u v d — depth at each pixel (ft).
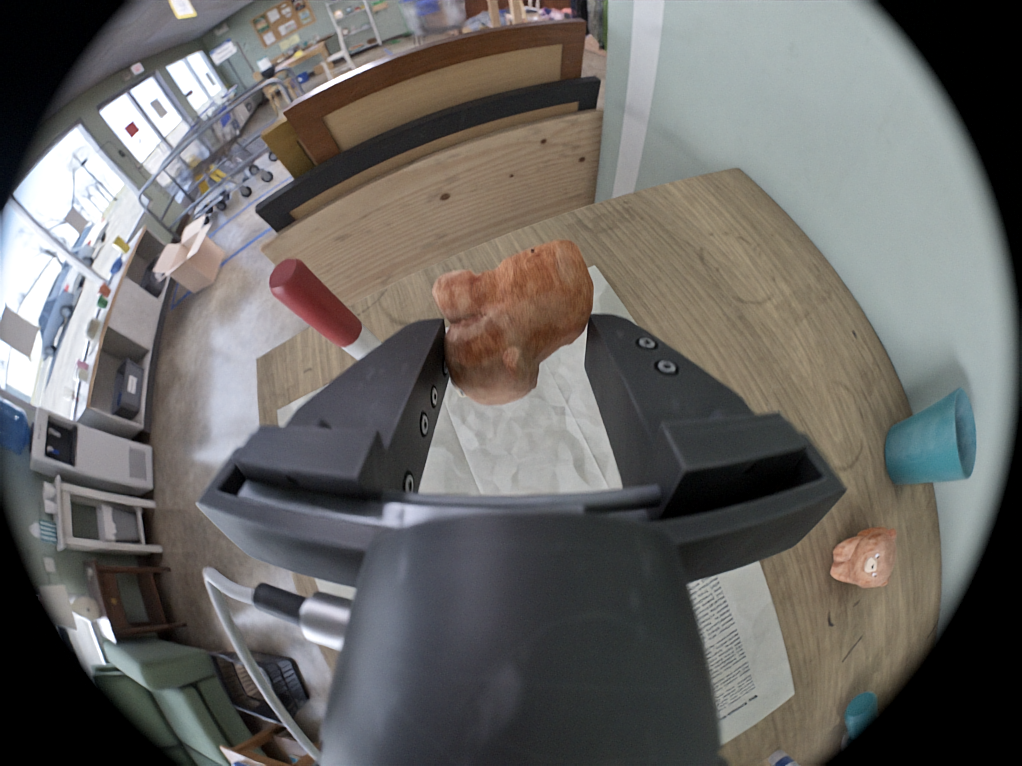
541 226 0.878
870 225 0.486
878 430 0.488
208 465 3.907
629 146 1.514
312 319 0.388
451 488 0.634
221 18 6.200
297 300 0.347
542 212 2.186
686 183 0.899
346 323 0.441
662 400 0.243
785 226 0.788
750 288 0.718
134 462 3.532
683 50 0.770
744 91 0.672
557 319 0.355
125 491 3.286
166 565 3.172
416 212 1.774
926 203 0.242
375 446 0.196
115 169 3.961
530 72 1.271
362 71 0.949
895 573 0.288
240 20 7.551
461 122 1.393
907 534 0.321
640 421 0.229
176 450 4.119
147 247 5.513
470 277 0.380
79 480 2.101
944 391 0.313
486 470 0.640
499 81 1.280
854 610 0.308
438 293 0.390
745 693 0.317
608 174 1.875
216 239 6.609
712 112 0.876
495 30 0.974
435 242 2.055
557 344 0.387
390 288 0.863
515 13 5.676
